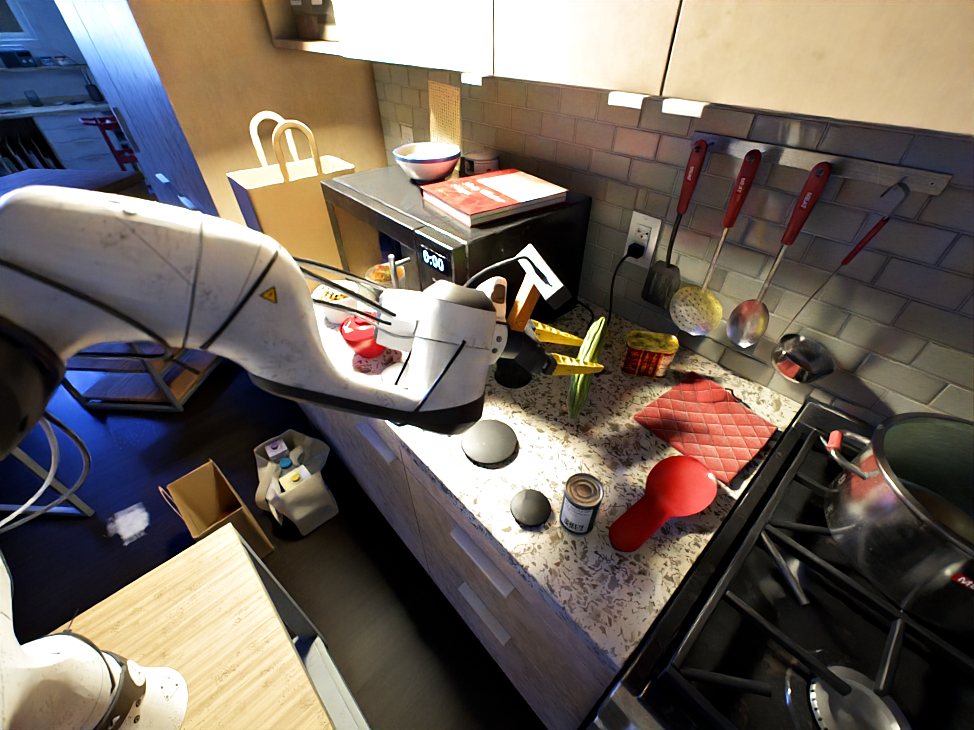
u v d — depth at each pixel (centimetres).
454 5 61.5
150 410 200.8
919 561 46.3
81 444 37.5
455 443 73.5
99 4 118.7
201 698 61.1
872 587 56.5
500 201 77.9
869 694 46.6
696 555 58.5
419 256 76.4
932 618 47.8
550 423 77.3
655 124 78.4
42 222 25.2
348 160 144.2
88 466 41.0
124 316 27.3
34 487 168.5
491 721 113.5
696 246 82.9
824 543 61.2
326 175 100.4
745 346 78.2
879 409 71.9
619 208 91.9
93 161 418.6
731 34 39.4
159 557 147.1
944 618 47.0
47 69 397.7
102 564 145.1
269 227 97.2
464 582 99.3
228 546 78.6
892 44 32.4
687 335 93.3
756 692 44.3
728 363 88.9
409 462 88.4
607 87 50.2
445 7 62.9
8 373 24.1
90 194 27.9
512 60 58.3
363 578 142.1
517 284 84.1
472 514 63.5
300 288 35.1
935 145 54.0
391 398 43.0
